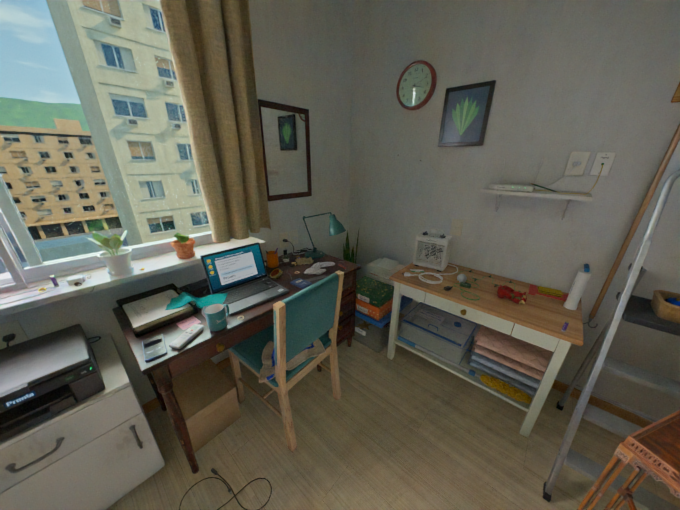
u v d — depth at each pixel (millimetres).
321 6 1688
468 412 1534
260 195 1524
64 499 927
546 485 1159
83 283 1058
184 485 1176
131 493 1146
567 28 1224
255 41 1435
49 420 837
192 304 1278
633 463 702
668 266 1223
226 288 1365
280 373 1122
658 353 1330
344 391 1665
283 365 1119
